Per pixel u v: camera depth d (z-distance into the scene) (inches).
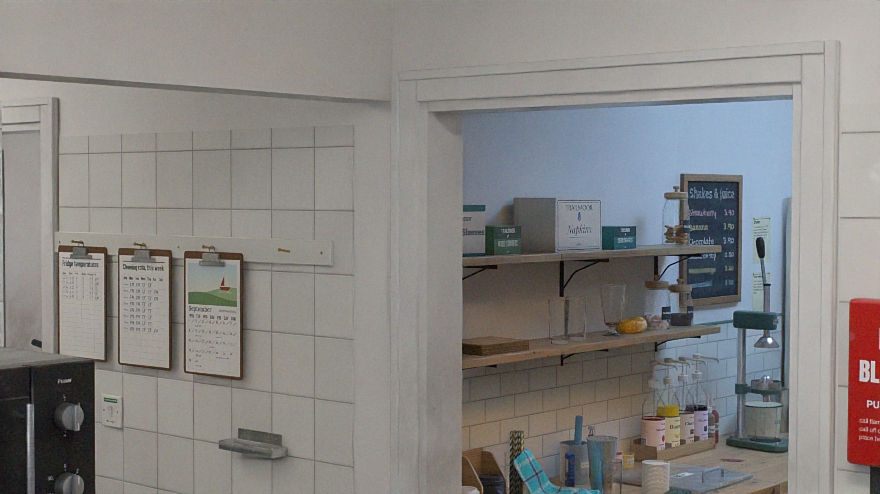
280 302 138.09
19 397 81.59
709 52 106.01
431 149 125.92
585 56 114.39
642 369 203.35
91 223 157.55
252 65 115.53
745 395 213.22
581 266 191.80
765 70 103.42
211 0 112.13
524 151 181.64
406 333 126.97
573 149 189.65
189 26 110.56
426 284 126.01
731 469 193.87
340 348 132.95
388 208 128.82
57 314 161.98
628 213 200.00
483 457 174.25
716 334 218.76
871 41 98.81
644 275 203.55
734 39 105.69
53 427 83.32
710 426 210.92
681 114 209.84
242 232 141.38
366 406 131.31
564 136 188.04
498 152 177.65
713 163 217.17
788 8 102.80
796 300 102.95
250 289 140.85
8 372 80.96
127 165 153.08
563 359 188.09
